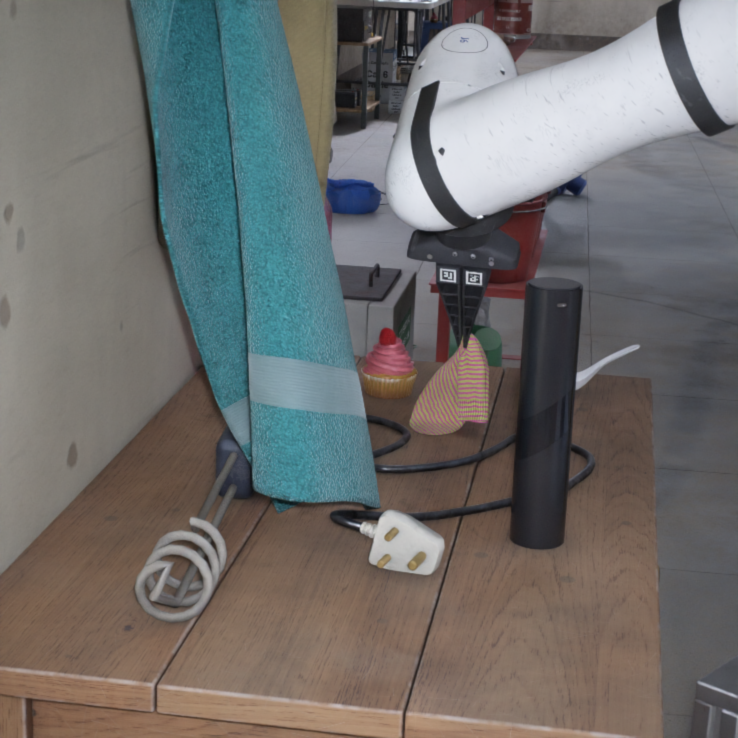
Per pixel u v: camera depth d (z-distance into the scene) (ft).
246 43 4.209
